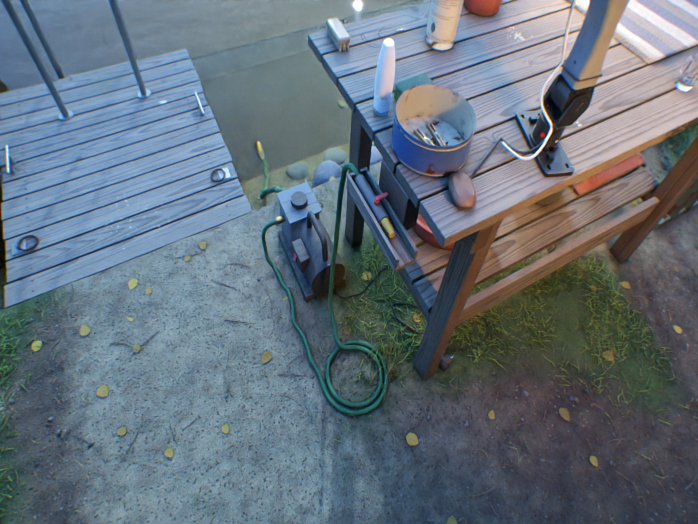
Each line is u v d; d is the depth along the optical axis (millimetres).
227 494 1344
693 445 1496
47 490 1329
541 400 1555
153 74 2435
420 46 1201
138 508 1312
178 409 1471
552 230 1534
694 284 1852
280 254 1834
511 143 1007
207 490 1349
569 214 1578
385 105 1011
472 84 1120
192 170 2060
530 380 1590
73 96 2301
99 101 2290
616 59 1216
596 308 1760
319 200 1997
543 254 1896
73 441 1405
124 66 2460
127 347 1583
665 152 2297
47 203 1914
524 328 1698
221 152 2133
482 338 1672
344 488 1368
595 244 1569
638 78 1172
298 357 1598
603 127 1055
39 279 1711
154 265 1769
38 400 1464
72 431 1421
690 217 2058
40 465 1365
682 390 1598
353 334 1653
